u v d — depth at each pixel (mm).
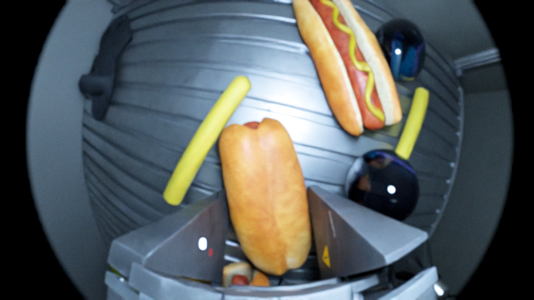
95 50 137
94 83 109
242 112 141
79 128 149
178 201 134
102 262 139
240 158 91
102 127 151
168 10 134
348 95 98
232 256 161
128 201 157
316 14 94
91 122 153
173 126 145
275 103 144
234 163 92
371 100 91
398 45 79
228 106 124
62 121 90
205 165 146
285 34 134
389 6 121
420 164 136
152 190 154
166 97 143
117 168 156
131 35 136
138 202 156
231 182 95
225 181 100
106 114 149
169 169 148
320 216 81
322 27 94
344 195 143
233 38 141
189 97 142
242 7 132
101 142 153
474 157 163
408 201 60
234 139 93
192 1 134
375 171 84
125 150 163
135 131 160
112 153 153
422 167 137
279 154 97
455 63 112
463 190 188
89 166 161
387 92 89
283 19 133
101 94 134
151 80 142
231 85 123
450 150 131
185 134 145
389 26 81
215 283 167
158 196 152
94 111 138
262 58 137
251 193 91
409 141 118
